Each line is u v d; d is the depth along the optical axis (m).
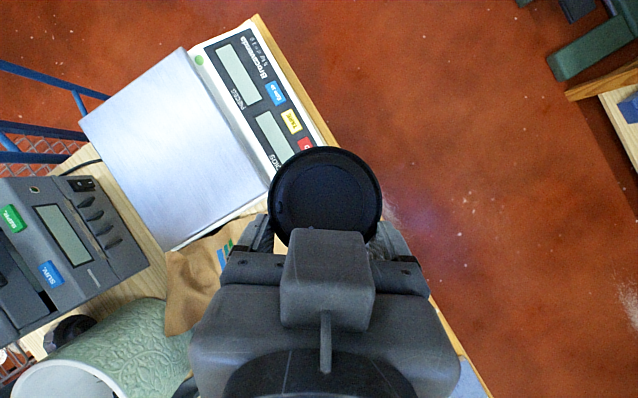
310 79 1.257
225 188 0.349
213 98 0.335
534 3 1.139
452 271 1.341
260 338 0.083
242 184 0.346
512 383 1.405
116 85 1.335
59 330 0.442
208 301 0.425
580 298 1.310
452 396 0.449
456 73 1.204
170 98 0.337
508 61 1.180
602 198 1.234
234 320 0.088
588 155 1.211
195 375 0.084
